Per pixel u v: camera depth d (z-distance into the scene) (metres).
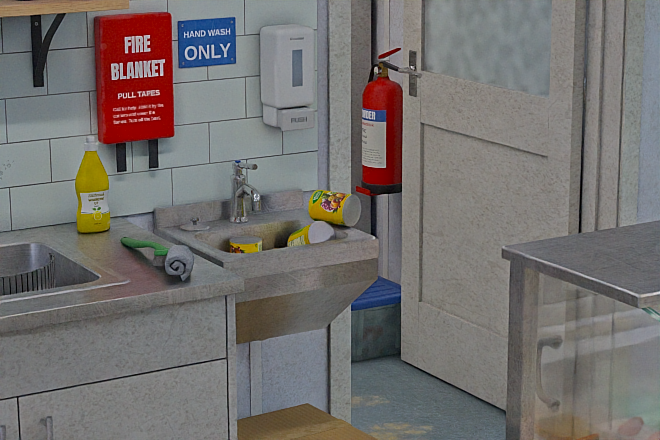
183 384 3.295
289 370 4.130
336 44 3.994
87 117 3.698
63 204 3.711
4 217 3.643
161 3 3.736
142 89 3.711
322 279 3.686
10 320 3.027
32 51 3.595
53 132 3.663
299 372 4.147
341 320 4.168
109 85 3.667
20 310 3.058
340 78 4.020
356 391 5.307
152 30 3.694
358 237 3.745
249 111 3.913
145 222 3.835
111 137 3.695
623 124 4.533
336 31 3.987
